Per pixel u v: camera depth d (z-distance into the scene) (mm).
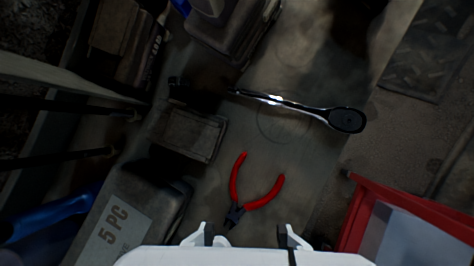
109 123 325
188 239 171
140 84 288
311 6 269
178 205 239
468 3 966
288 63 274
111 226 249
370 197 829
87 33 287
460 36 971
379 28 254
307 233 1080
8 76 144
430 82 983
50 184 341
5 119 345
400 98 1007
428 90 983
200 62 297
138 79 282
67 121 316
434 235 706
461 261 695
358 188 857
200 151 248
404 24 250
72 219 335
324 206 1065
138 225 243
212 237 189
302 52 270
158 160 308
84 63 300
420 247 712
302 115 270
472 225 742
